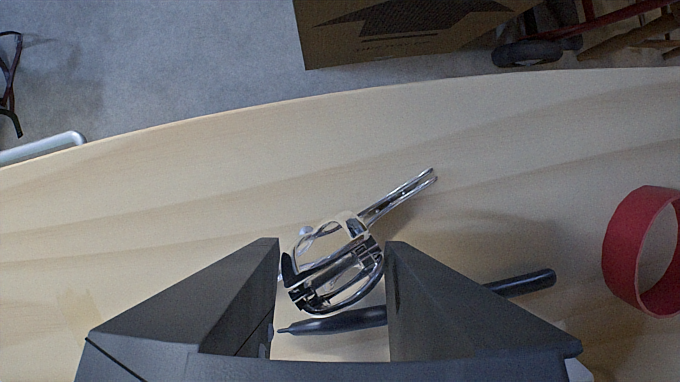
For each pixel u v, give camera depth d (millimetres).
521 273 193
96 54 988
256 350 100
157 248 179
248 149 175
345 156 179
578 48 1070
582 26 793
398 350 113
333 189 180
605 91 182
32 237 174
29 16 948
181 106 1031
